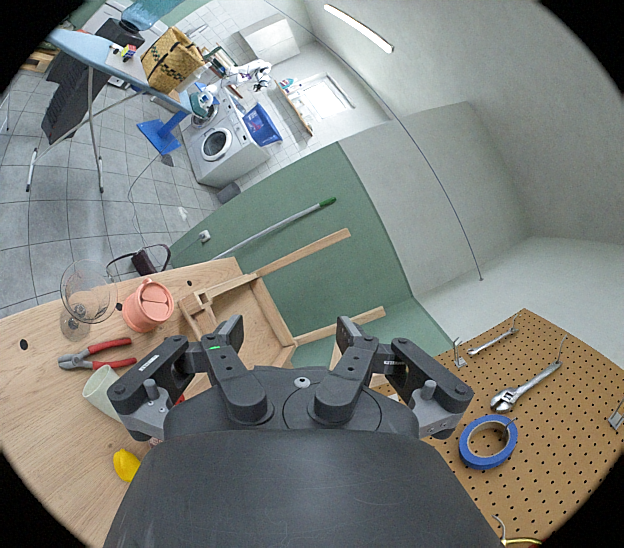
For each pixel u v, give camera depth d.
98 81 0.355
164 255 1.383
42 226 0.434
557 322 0.301
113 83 0.795
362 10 0.677
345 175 1.068
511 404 0.219
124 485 0.105
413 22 0.502
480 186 0.905
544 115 0.315
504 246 0.932
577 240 0.444
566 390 0.138
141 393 0.050
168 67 0.440
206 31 1.063
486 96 0.597
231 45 1.512
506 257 0.861
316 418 0.052
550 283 0.441
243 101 2.353
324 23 1.264
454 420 0.053
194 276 0.569
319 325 1.260
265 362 0.671
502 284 0.677
